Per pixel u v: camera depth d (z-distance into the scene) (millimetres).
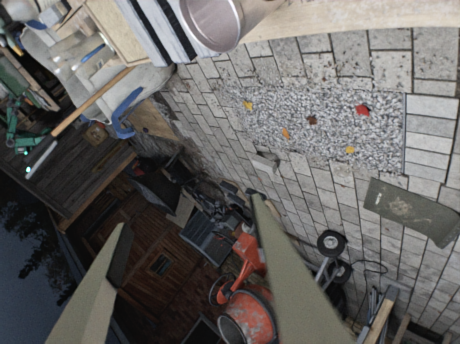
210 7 367
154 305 6117
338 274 2691
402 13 291
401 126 1123
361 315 4021
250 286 2540
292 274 87
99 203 10553
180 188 3371
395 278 2276
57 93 3859
